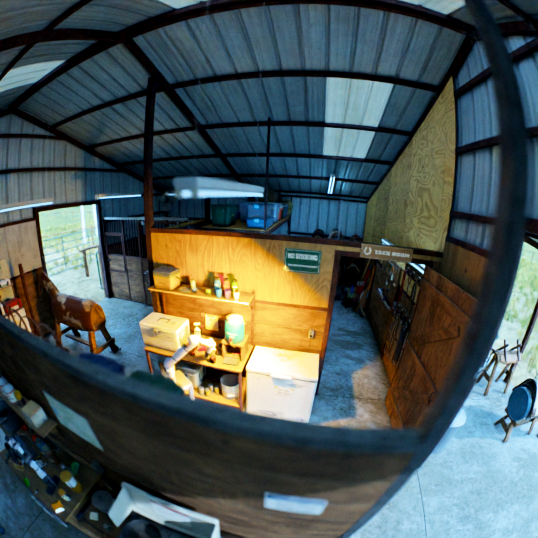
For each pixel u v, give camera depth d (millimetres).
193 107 3567
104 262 5853
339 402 3234
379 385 3530
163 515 994
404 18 1388
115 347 4014
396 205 4271
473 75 1440
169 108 3573
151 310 5717
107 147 4925
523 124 282
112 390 772
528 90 745
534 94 694
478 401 2831
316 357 2970
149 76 2716
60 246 11921
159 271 2978
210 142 4497
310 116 3608
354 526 809
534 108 771
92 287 6808
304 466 680
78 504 916
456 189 2220
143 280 5704
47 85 2343
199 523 936
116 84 2779
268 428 661
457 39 1330
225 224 4590
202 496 931
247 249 2943
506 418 2114
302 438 632
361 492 687
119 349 4095
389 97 2785
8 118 2409
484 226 1742
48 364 882
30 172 3384
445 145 2286
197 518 928
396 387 2868
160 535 871
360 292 6296
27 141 3070
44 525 797
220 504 926
